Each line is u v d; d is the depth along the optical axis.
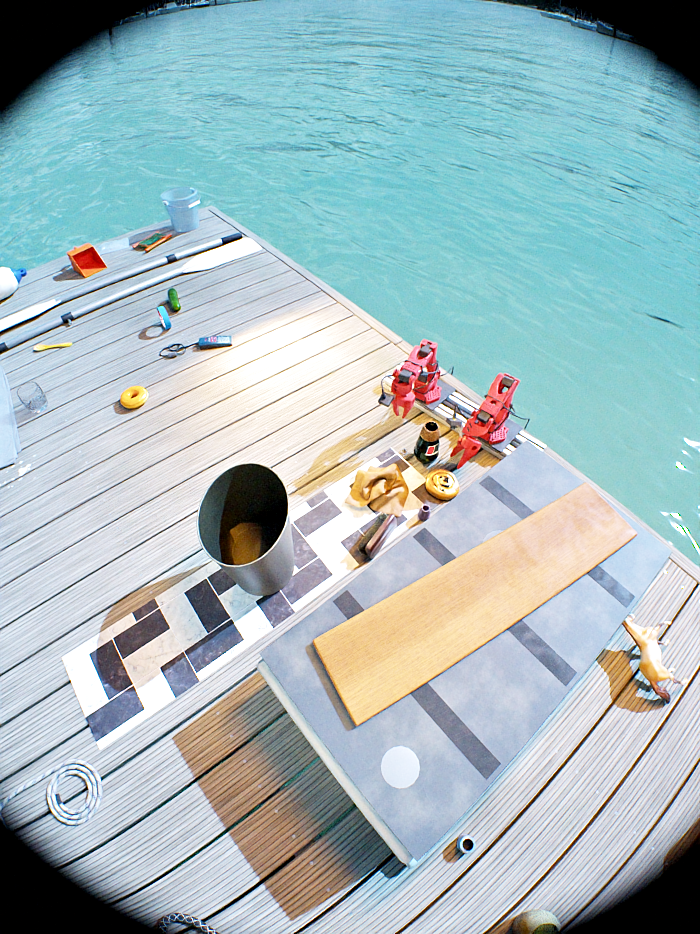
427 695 0.818
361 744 0.765
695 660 1.052
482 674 0.843
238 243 2.286
